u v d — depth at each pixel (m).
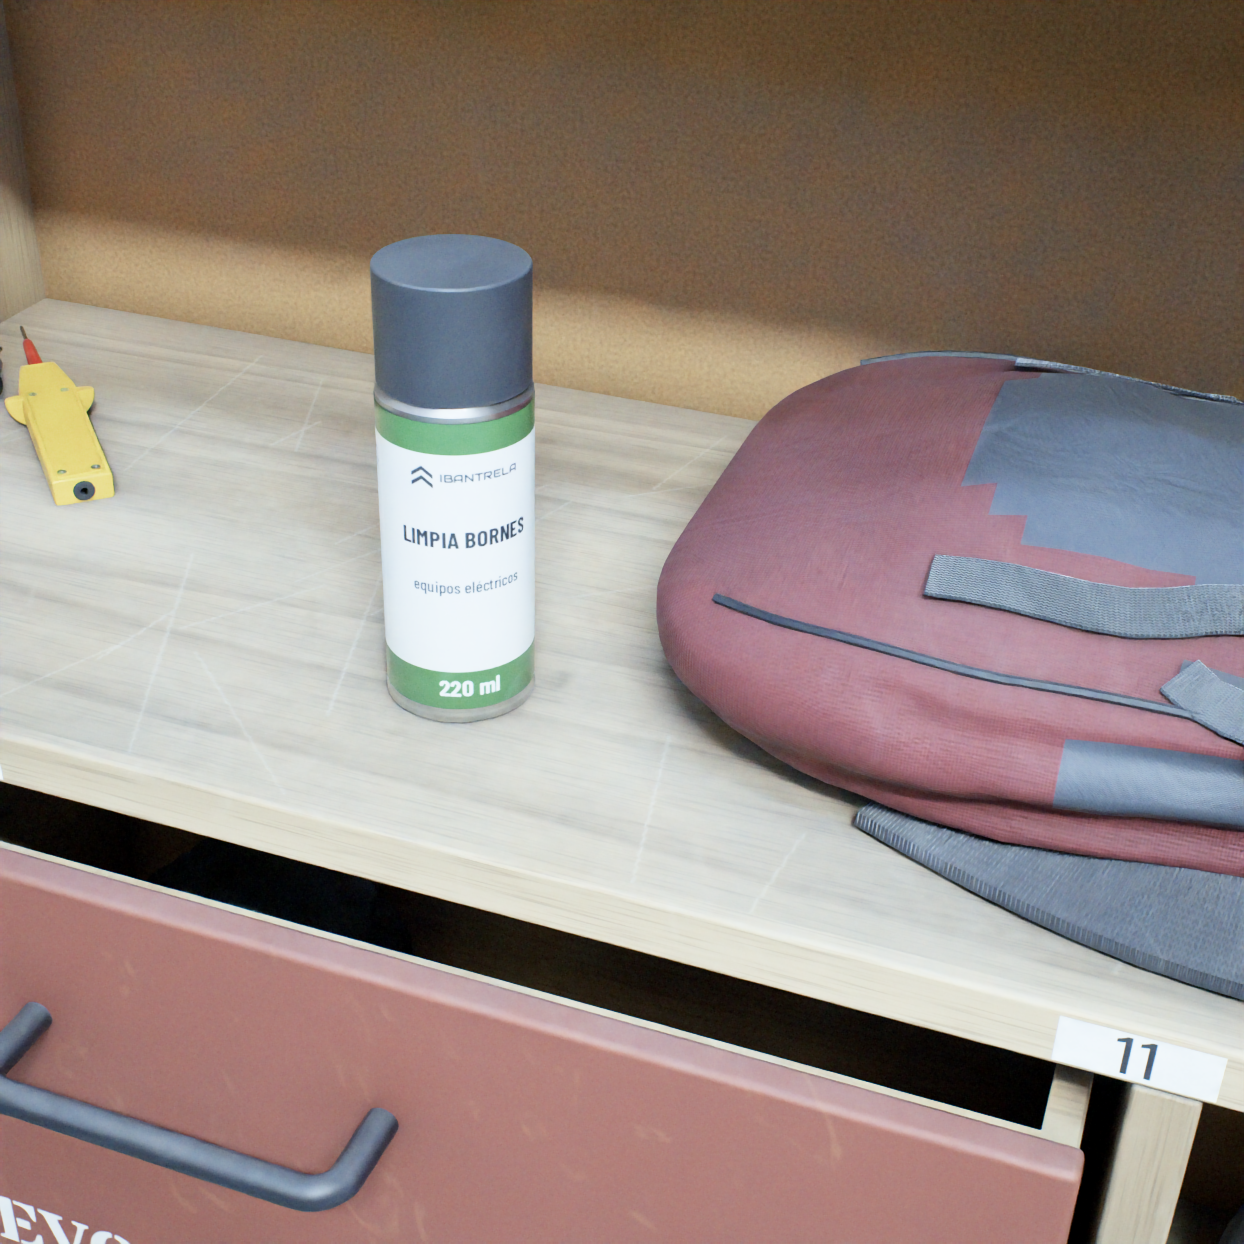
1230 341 0.759
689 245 0.824
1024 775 0.533
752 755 0.621
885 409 0.677
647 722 0.636
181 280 0.933
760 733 0.569
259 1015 0.623
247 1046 0.633
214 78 0.869
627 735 0.629
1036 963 0.533
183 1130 0.670
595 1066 0.576
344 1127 0.636
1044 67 0.732
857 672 0.546
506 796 0.598
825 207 0.793
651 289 0.841
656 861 0.570
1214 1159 0.971
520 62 0.810
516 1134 0.605
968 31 0.736
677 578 0.599
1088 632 0.546
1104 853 0.548
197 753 0.615
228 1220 0.688
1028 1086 0.965
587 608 0.702
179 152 0.896
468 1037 0.591
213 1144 0.610
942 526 0.579
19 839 1.009
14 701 0.639
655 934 0.559
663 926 0.556
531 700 0.647
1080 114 0.736
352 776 0.605
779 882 0.563
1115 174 0.743
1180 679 0.533
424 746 0.621
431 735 0.627
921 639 0.548
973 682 0.537
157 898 0.626
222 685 0.651
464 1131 0.614
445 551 0.597
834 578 0.572
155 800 0.610
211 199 0.903
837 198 0.789
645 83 0.794
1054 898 0.545
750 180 0.799
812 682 0.551
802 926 0.545
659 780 0.607
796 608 0.565
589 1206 0.610
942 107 0.754
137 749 0.616
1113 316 0.771
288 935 0.611
